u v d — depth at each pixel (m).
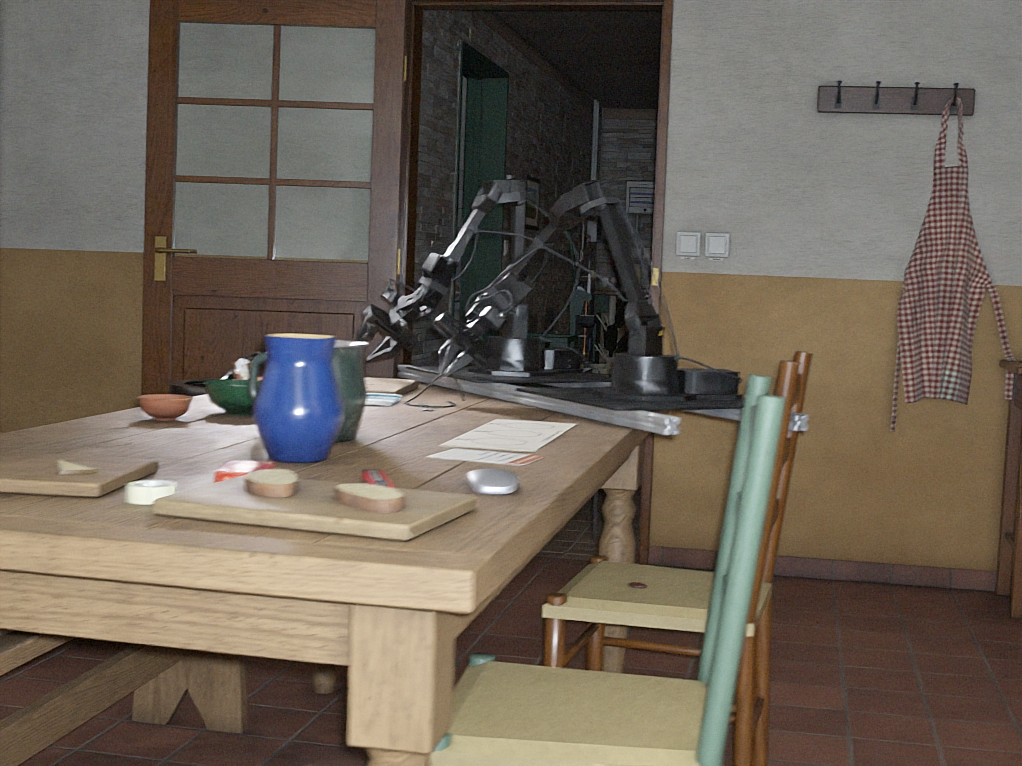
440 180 5.943
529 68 7.685
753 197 4.727
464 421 2.478
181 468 1.796
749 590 1.643
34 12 5.229
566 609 2.448
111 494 1.580
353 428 2.128
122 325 5.243
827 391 4.722
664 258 4.805
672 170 4.777
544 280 8.474
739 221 4.743
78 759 2.780
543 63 8.086
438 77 5.810
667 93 4.754
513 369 3.140
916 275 4.569
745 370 4.774
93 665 3.428
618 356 2.690
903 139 4.612
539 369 3.172
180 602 1.434
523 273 2.847
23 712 2.315
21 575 1.470
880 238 4.650
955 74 4.562
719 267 4.768
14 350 5.345
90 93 5.204
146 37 5.141
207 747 2.887
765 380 1.953
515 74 7.326
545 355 3.229
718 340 4.786
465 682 1.961
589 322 8.584
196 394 4.104
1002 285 4.579
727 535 1.974
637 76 8.719
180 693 3.004
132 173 5.191
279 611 1.412
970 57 4.549
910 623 4.176
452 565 1.277
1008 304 4.580
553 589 4.464
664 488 4.861
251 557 1.301
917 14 4.573
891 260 4.648
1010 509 4.560
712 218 4.761
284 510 1.425
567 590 2.538
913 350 4.583
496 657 3.655
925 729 3.176
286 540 1.361
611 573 2.683
